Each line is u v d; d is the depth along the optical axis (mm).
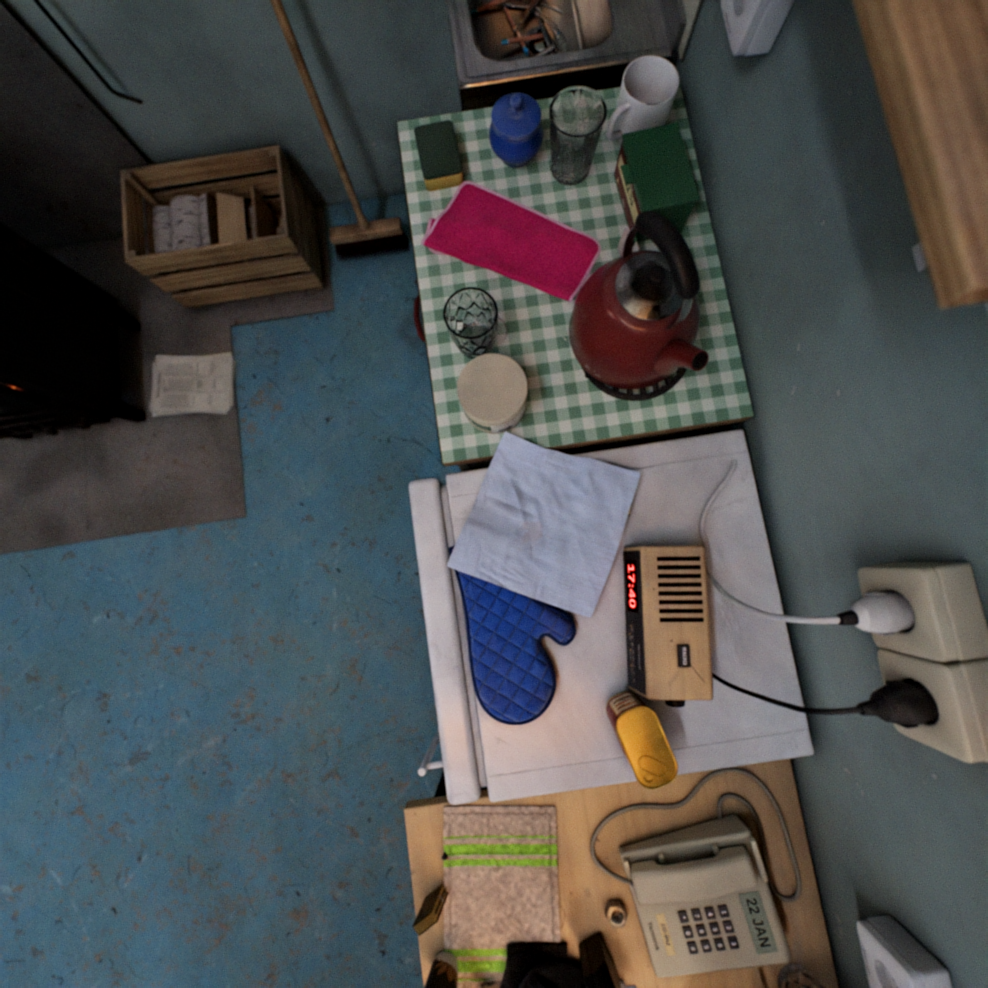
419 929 698
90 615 1574
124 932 1452
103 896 1466
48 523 1612
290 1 1126
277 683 1532
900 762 539
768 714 692
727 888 669
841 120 488
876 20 251
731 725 691
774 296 640
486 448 730
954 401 413
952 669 409
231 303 1695
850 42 463
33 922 1462
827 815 699
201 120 1369
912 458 464
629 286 601
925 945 543
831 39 485
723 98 689
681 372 719
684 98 802
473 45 804
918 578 422
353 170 1609
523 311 756
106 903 1464
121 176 1442
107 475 1628
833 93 492
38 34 1116
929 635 420
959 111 233
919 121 236
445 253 764
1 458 1645
